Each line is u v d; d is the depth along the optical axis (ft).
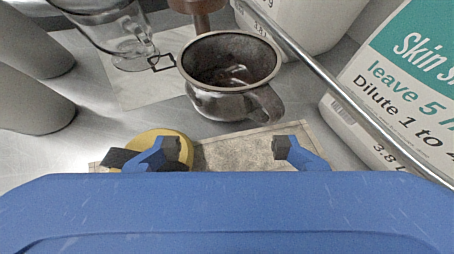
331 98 0.787
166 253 0.291
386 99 0.589
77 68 1.105
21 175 0.856
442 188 0.367
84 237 0.312
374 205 0.341
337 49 1.124
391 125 0.620
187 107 0.982
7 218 0.335
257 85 0.652
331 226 0.313
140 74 1.072
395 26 0.487
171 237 0.309
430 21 0.446
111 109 0.986
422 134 0.557
